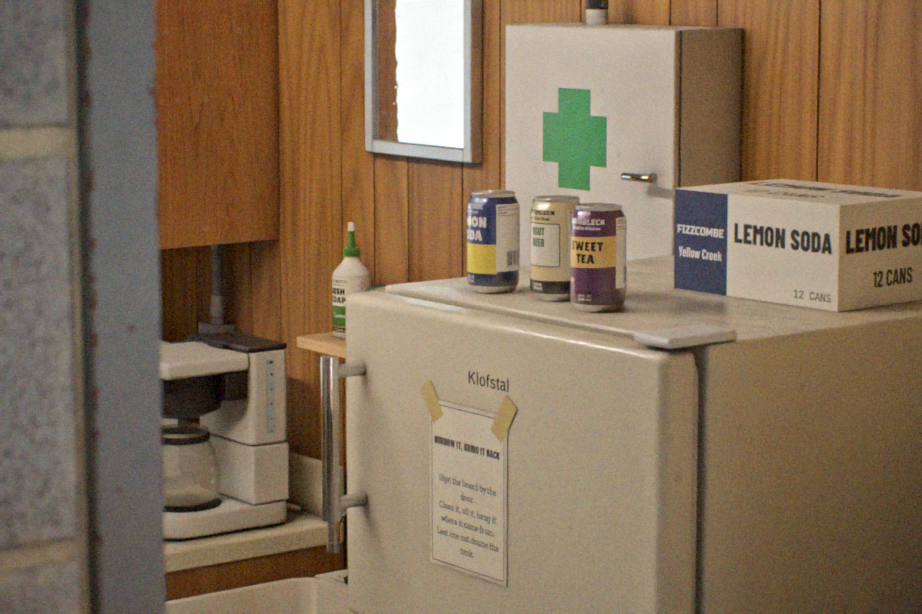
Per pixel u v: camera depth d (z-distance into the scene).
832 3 3.217
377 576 2.974
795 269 2.821
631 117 3.372
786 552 2.655
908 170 3.135
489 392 2.755
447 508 2.840
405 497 2.910
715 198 2.910
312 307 4.309
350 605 3.029
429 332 2.839
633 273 3.123
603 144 3.425
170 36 4.187
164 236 4.227
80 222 1.174
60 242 1.164
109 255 1.174
